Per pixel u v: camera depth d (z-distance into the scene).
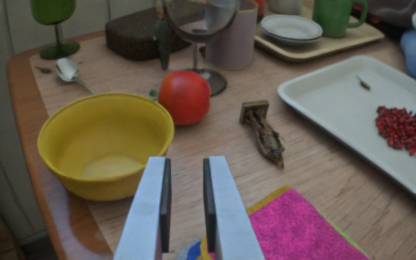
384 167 0.310
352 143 0.338
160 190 0.098
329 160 0.349
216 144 0.362
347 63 0.496
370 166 0.343
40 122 0.378
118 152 0.340
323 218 0.246
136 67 0.491
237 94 0.443
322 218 0.246
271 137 0.349
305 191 0.313
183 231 0.272
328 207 0.297
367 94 0.460
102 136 0.340
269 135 0.349
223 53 0.479
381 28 0.715
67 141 0.315
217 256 0.086
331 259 0.218
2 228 0.799
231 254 0.073
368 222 0.282
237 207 0.091
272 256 0.221
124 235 0.078
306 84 0.447
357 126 0.396
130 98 0.331
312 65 0.525
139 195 0.095
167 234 0.092
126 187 0.260
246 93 0.446
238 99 0.434
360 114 0.418
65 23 0.681
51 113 0.393
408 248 0.255
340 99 0.444
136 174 0.255
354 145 0.335
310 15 0.725
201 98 0.352
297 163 0.343
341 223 0.282
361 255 0.218
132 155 0.338
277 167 0.338
